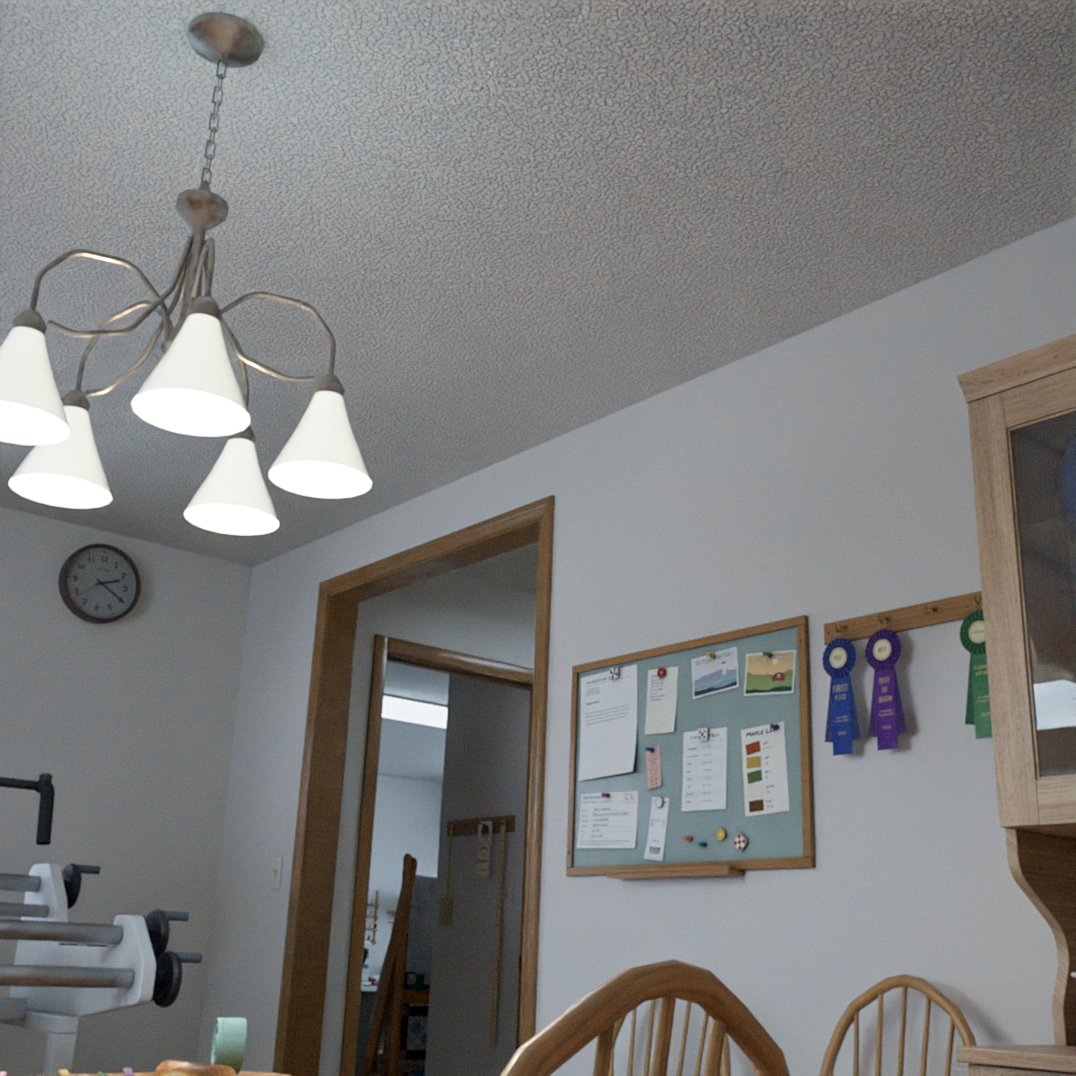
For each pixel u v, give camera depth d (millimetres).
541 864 3403
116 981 2699
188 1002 4637
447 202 2637
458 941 5574
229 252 2859
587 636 3475
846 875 2656
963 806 2485
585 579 3538
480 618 5207
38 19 2161
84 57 2249
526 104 2326
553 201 2619
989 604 2159
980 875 2424
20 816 4400
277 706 4760
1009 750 2069
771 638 2953
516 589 5362
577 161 2485
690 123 2360
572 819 3327
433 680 7184
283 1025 4194
